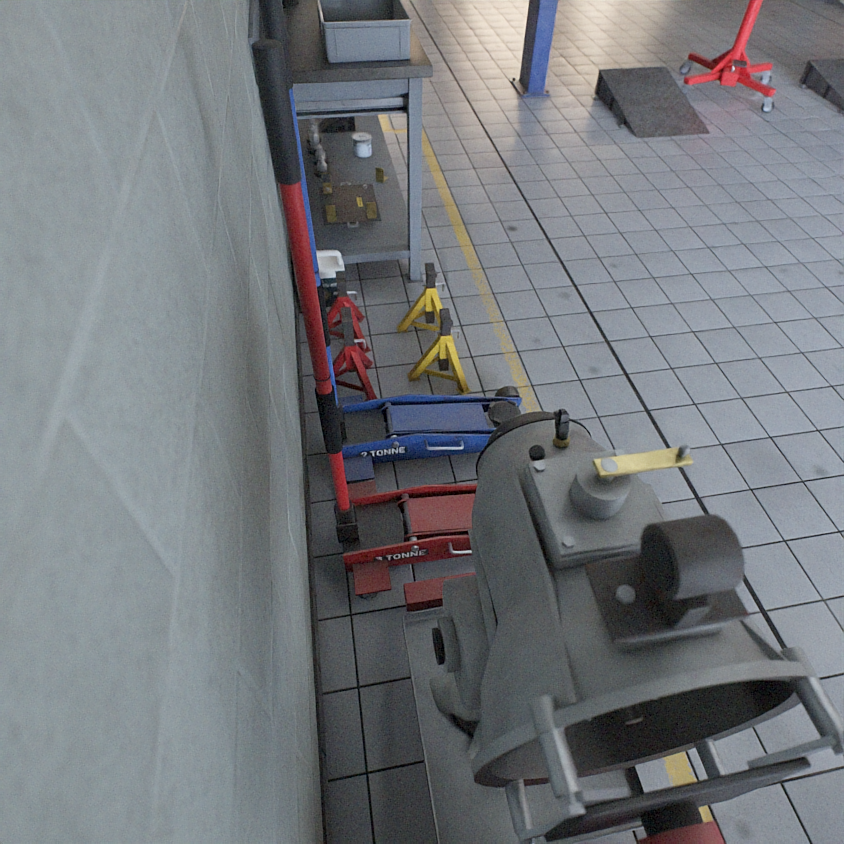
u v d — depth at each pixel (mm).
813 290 2709
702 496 1940
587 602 632
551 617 640
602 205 3181
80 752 314
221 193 990
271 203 1940
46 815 277
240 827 607
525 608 687
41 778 277
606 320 2532
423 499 1732
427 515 1696
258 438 1050
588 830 659
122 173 499
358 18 2232
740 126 3906
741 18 5547
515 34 5088
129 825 360
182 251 673
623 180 3374
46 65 380
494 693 652
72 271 379
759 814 1356
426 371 2243
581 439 837
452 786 1239
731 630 597
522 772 761
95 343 399
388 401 1989
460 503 1744
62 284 363
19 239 319
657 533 516
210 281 808
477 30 5138
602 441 2085
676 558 490
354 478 1842
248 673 733
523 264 2800
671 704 819
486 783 711
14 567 279
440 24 5229
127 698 380
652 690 526
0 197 305
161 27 711
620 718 838
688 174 3439
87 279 401
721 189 3327
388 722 1468
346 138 3295
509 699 621
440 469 1988
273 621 958
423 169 3411
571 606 637
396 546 1617
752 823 1344
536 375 2299
